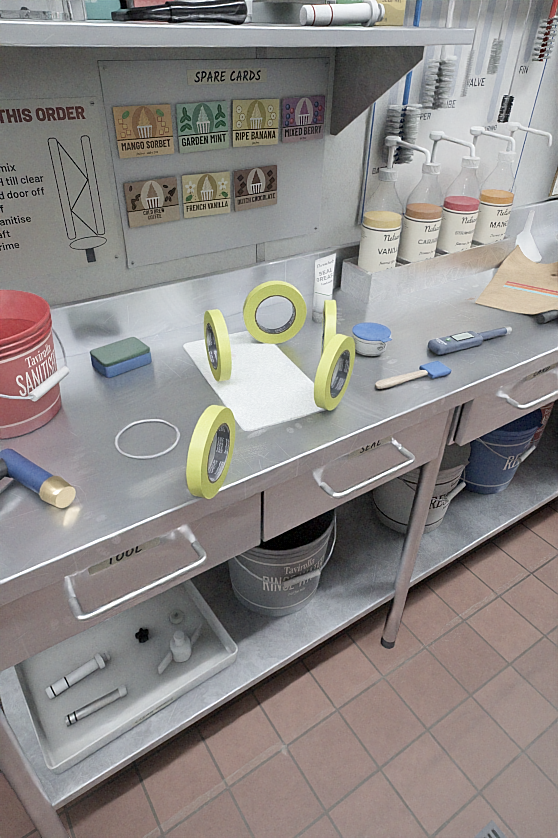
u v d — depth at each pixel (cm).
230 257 116.6
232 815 122.7
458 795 126.8
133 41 64.7
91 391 95.9
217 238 112.1
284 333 109.6
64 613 73.7
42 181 89.6
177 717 115.4
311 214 122.1
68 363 103.4
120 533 70.1
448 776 129.9
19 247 92.6
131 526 70.8
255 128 104.4
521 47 130.6
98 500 74.4
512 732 138.2
